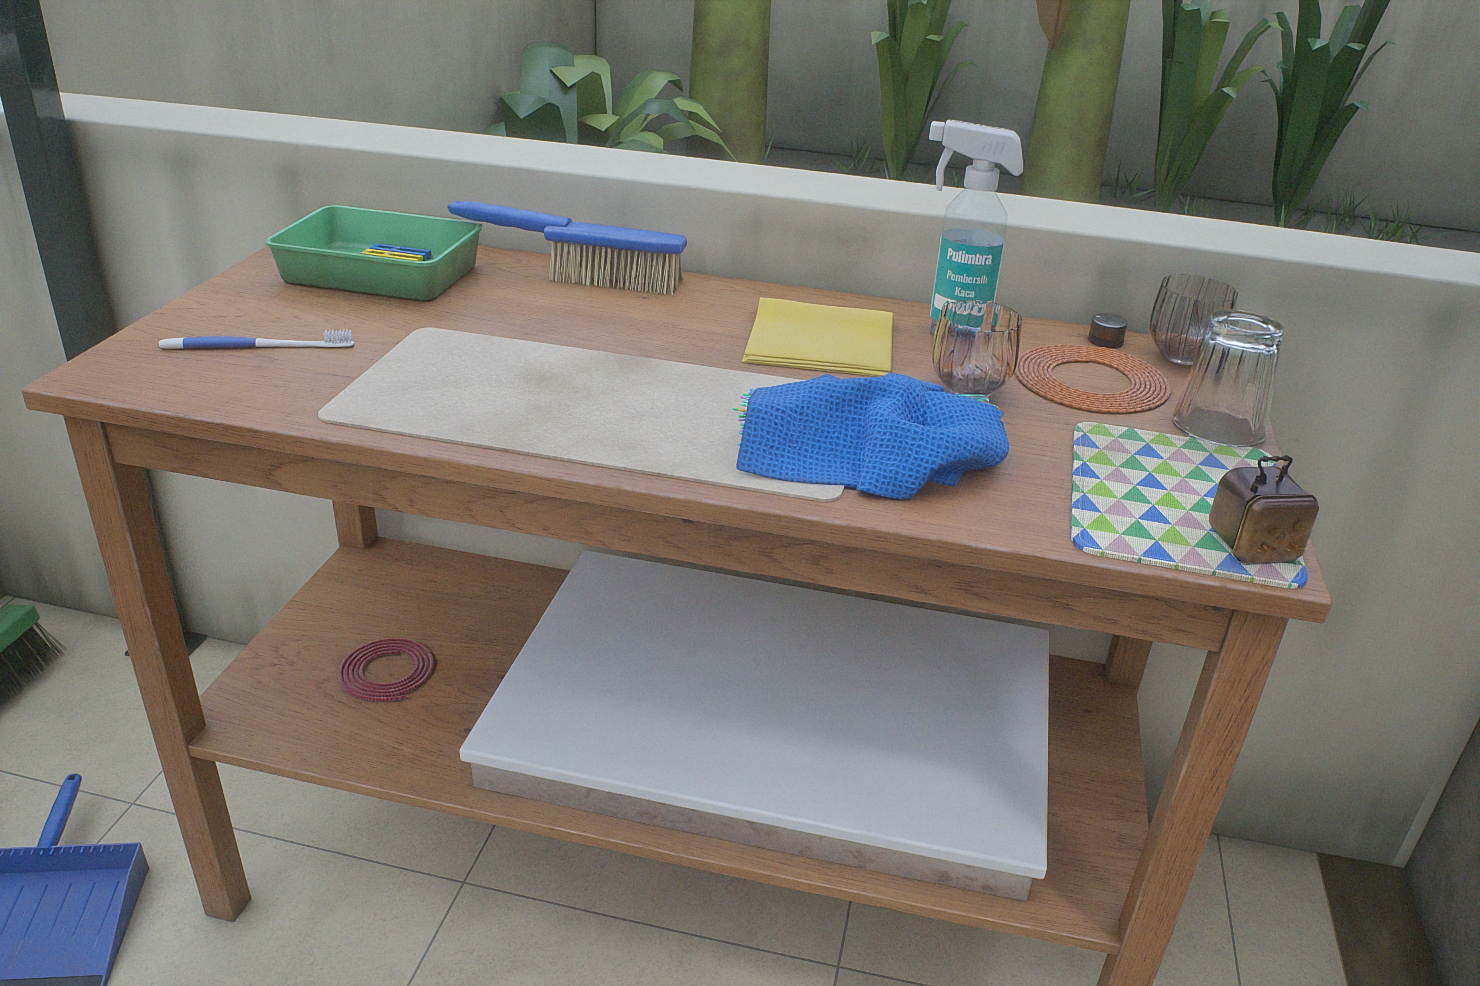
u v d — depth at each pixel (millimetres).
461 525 1697
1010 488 1004
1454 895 1476
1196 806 1033
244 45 2403
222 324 1211
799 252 1380
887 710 1339
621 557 1573
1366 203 4129
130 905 1458
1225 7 3922
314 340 1188
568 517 1033
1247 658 946
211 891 1437
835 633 1456
